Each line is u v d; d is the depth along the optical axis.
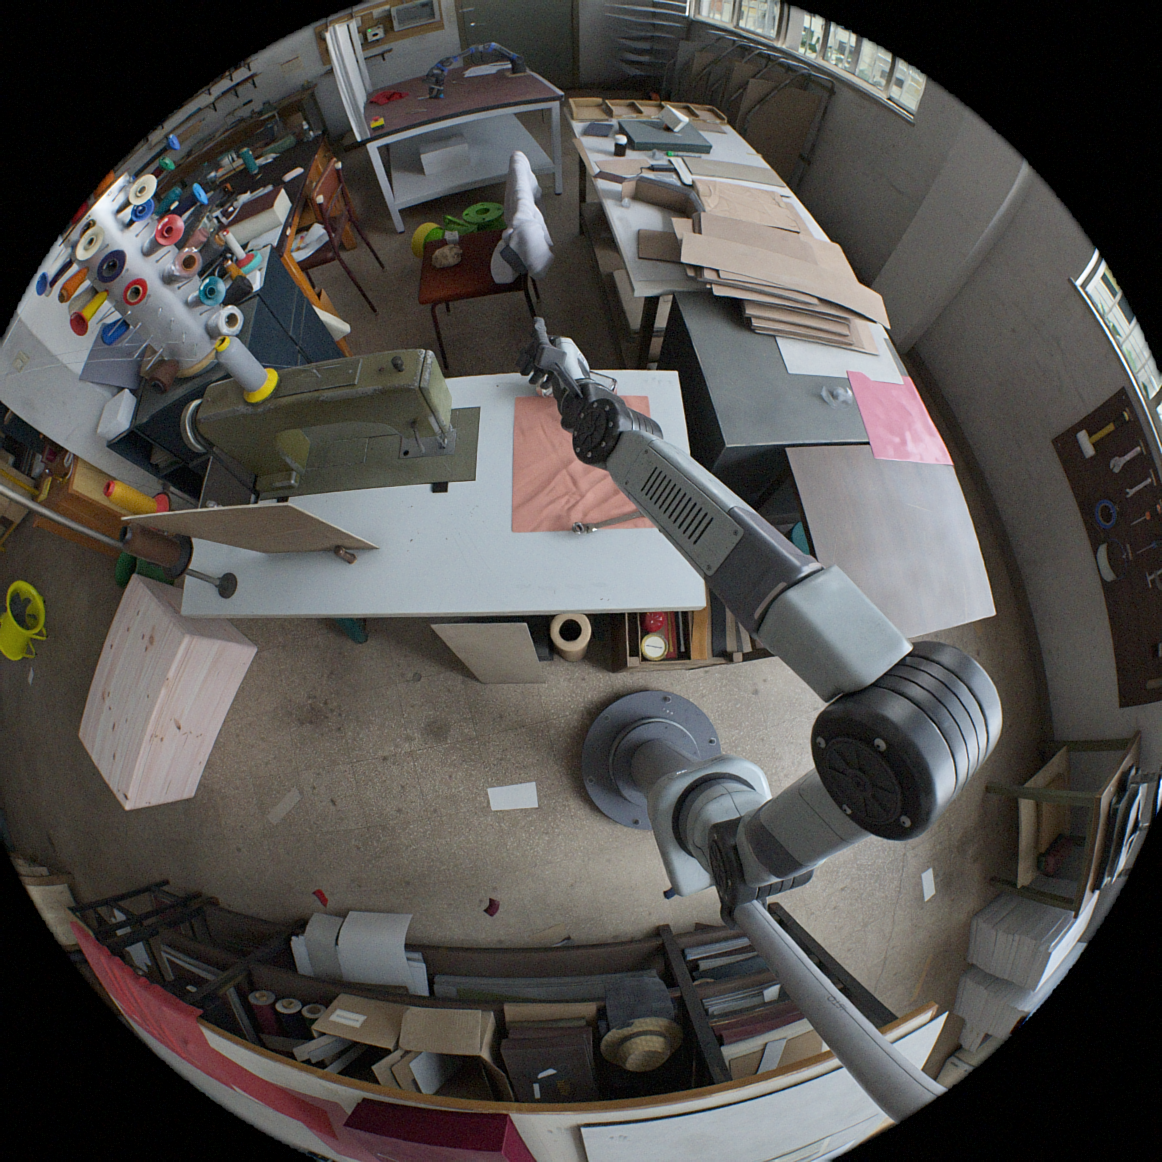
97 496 1.096
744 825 0.440
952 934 1.217
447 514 0.848
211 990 0.681
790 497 1.203
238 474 0.799
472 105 1.425
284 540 0.696
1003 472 1.480
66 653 1.544
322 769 1.455
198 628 1.272
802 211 1.090
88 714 1.084
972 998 0.963
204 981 0.799
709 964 1.090
